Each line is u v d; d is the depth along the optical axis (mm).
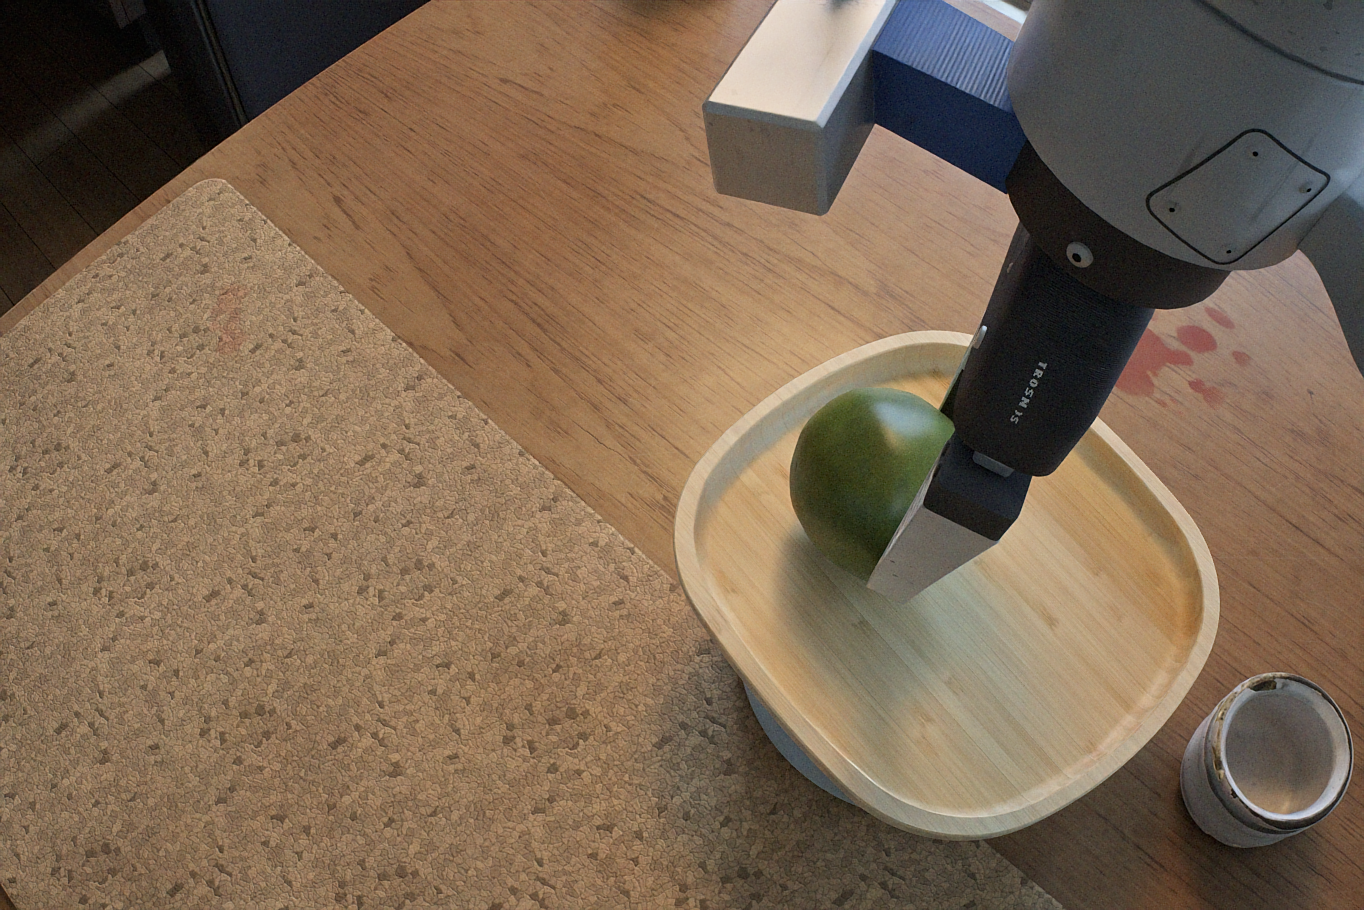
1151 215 205
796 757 430
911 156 596
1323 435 509
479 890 409
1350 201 199
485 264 561
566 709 446
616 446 509
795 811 425
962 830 345
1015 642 393
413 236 572
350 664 455
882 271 557
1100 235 226
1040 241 240
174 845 414
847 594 402
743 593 402
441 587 472
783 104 220
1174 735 439
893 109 244
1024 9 1807
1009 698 382
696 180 588
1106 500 423
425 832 420
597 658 456
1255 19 165
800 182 229
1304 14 159
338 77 636
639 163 594
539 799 428
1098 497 423
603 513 493
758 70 227
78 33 1846
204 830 418
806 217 574
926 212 576
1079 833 420
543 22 656
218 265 561
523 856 416
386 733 440
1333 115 175
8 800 420
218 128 1359
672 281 554
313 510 490
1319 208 199
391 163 598
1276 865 408
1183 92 183
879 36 235
